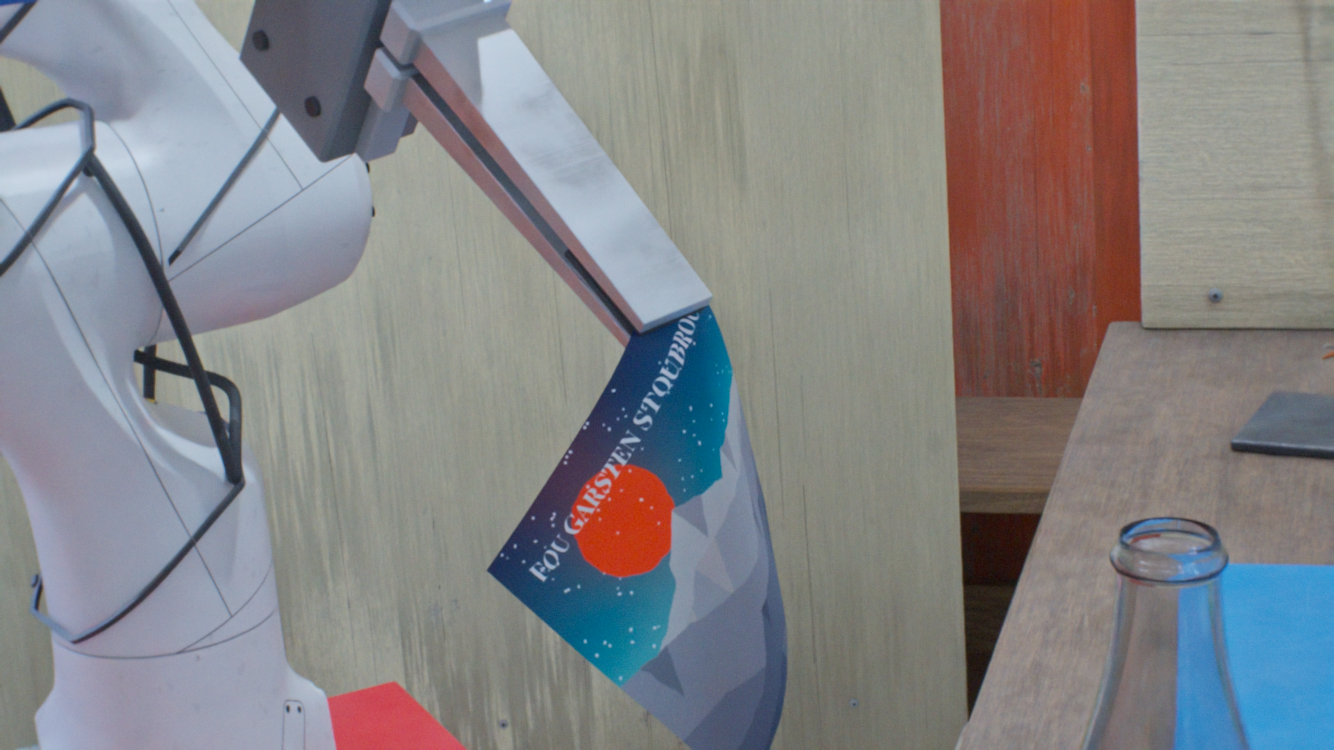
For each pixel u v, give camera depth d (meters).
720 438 0.679
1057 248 2.519
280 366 2.161
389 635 2.230
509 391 2.165
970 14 2.473
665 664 0.669
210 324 1.241
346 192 1.250
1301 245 1.414
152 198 1.193
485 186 0.693
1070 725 0.974
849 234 2.122
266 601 1.278
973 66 2.487
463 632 2.229
